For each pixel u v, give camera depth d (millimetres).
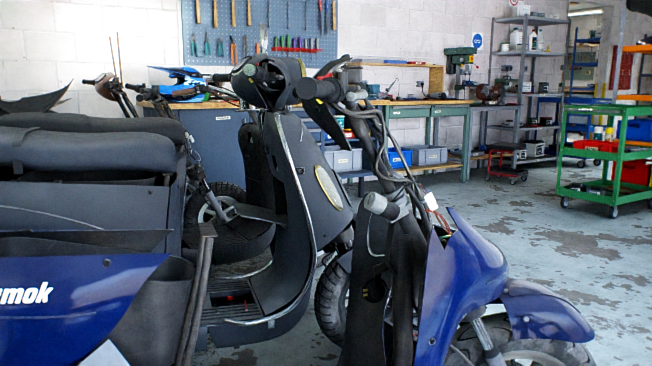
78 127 2059
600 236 3554
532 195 4850
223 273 2819
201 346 1629
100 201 1452
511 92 6131
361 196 4704
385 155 1139
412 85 5635
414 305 1217
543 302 1190
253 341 1720
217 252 2427
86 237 1180
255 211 1829
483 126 6286
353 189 5070
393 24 5352
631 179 4656
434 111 5045
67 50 3773
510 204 4482
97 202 1448
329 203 1701
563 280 2751
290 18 4678
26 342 816
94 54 3874
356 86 985
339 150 4566
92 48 3860
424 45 5631
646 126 4511
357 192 4932
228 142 3838
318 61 4914
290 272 1736
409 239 1188
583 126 6770
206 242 985
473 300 1041
